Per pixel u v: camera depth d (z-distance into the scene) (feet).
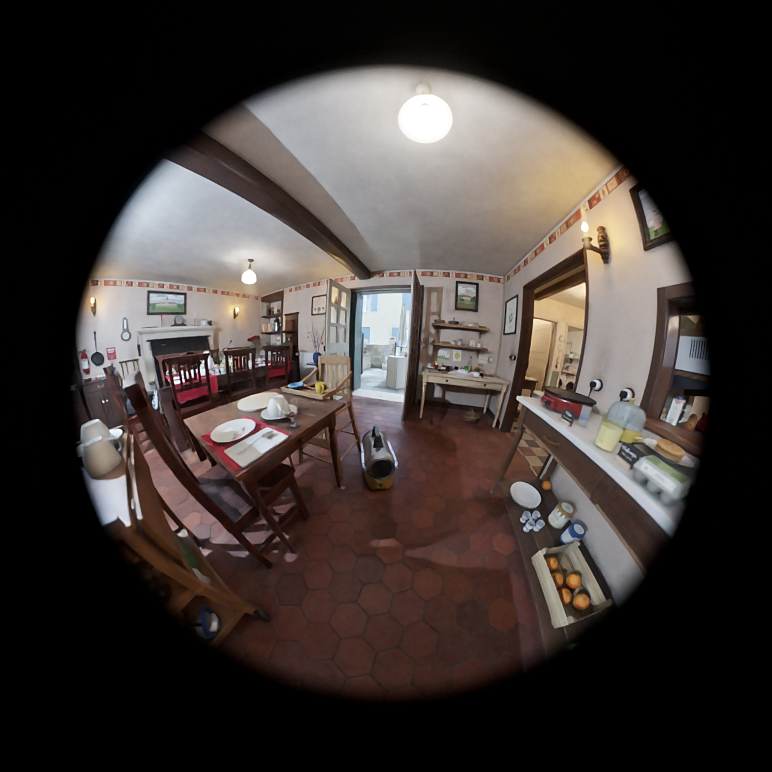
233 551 1.446
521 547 1.625
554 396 2.100
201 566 0.724
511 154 1.052
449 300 8.073
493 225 3.470
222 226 2.693
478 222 3.542
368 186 2.627
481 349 7.751
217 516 0.978
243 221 2.901
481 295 7.513
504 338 7.344
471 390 8.926
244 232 3.444
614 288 1.318
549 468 2.911
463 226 3.928
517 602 0.949
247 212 2.597
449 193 2.647
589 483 0.971
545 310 7.813
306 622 0.830
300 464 4.270
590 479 0.977
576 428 1.485
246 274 5.348
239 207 2.276
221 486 1.553
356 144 1.374
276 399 2.210
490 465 4.569
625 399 1.258
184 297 5.390
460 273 7.505
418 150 1.511
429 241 5.214
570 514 1.566
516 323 5.983
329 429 3.158
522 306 5.305
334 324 8.400
